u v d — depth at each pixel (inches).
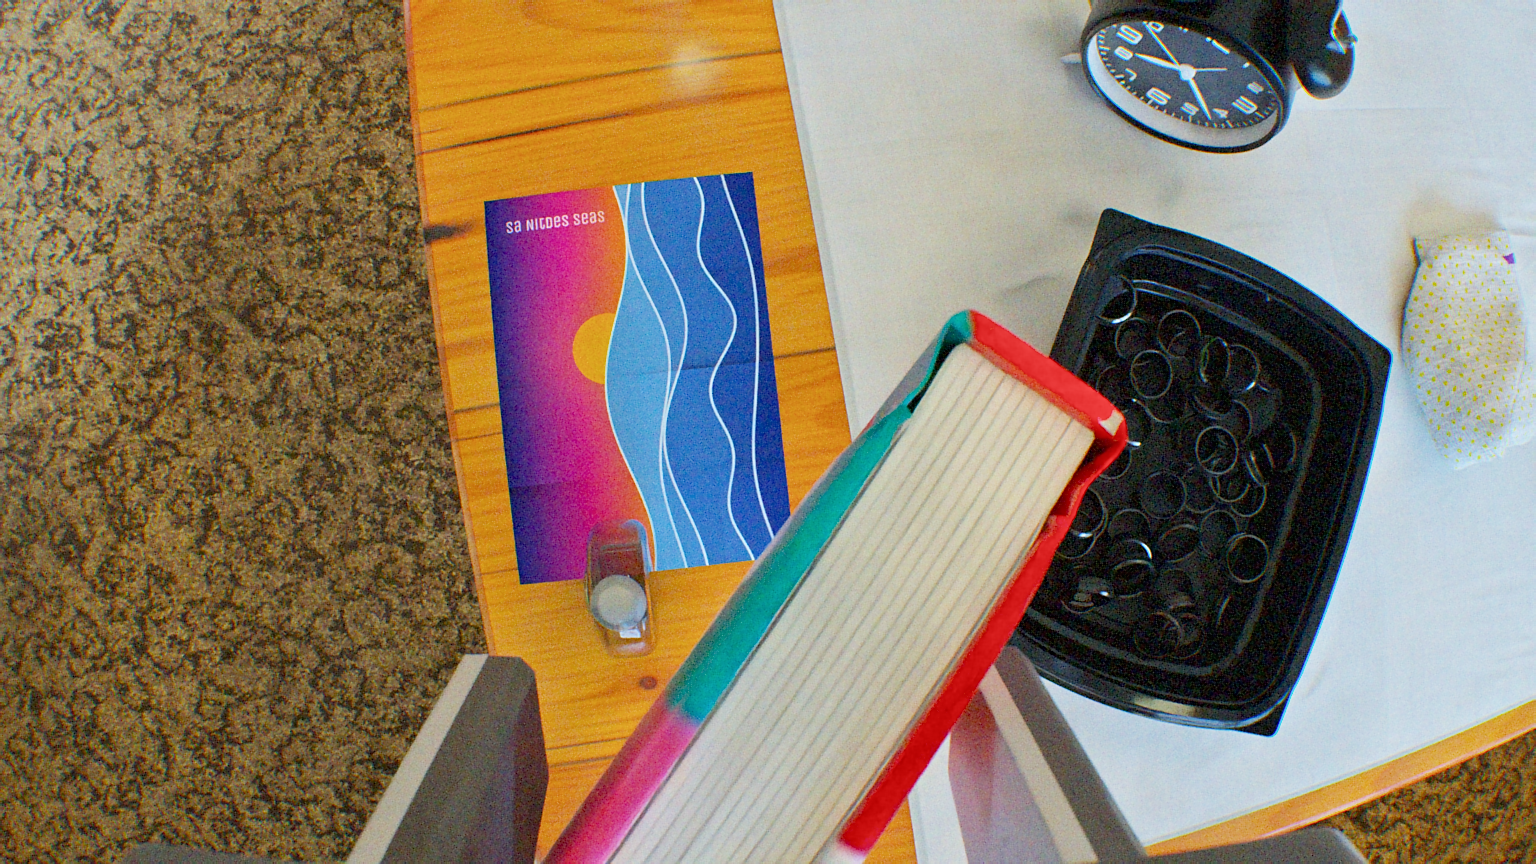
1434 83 20.47
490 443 18.75
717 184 19.12
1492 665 20.36
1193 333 19.10
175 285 46.72
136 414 46.46
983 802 4.54
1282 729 19.86
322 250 47.38
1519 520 20.47
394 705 47.34
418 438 47.65
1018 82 19.59
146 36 46.63
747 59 19.22
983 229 19.48
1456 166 20.46
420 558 47.57
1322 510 18.41
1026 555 4.48
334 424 47.33
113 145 46.46
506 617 18.73
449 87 18.77
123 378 46.42
